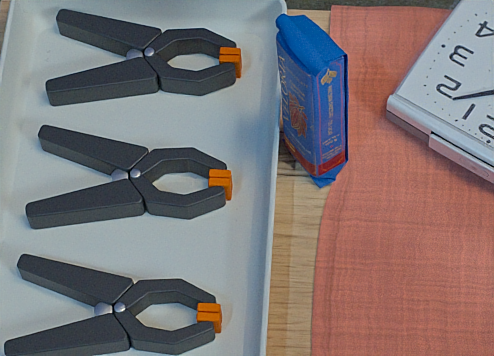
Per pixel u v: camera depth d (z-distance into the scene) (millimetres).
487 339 731
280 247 764
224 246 761
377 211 770
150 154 771
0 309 746
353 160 787
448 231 763
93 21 816
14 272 757
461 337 733
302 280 754
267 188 766
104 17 817
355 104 804
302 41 689
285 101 740
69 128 800
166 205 756
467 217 767
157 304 743
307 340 737
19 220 772
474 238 760
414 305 742
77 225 770
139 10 828
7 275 756
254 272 751
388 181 779
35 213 756
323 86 701
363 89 809
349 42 823
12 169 787
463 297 744
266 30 827
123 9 828
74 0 824
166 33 810
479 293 744
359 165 785
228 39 806
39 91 813
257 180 779
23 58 820
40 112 806
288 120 753
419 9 841
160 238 764
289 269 757
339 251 759
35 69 820
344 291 748
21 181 784
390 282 749
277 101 774
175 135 796
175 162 771
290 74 707
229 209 772
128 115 803
